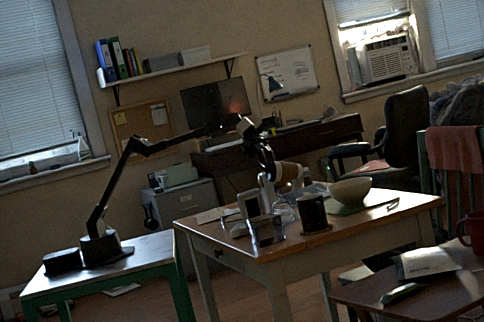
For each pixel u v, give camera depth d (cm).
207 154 488.0
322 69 572.6
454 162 254.8
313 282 414.2
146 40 525.7
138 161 524.5
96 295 504.0
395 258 182.7
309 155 571.0
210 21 541.1
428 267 167.9
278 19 559.0
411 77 593.2
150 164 529.3
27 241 502.3
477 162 243.6
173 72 533.0
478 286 157.5
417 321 147.3
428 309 151.1
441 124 464.9
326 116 555.2
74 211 512.3
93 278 216.1
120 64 494.3
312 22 568.5
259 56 553.1
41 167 509.6
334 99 576.8
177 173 492.4
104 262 229.5
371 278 180.6
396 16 594.2
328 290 302.0
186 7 534.7
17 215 499.6
